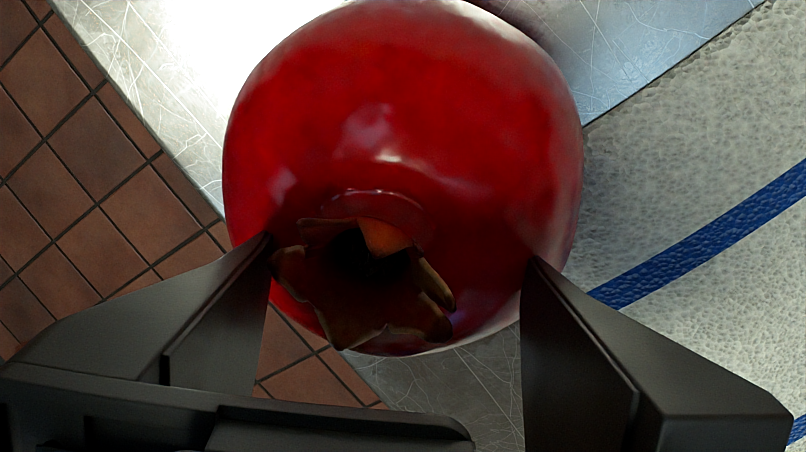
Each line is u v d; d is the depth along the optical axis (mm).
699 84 210
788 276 235
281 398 1515
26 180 1355
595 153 224
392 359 273
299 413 83
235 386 134
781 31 198
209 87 232
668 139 219
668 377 102
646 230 234
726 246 233
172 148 244
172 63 230
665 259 238
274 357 1465
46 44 1215
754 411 92
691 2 201
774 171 219
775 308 241
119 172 1316
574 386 122
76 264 1431
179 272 1400
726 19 201
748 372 254
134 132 1274
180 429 81
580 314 127
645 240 236
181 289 119
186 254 1378
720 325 247
